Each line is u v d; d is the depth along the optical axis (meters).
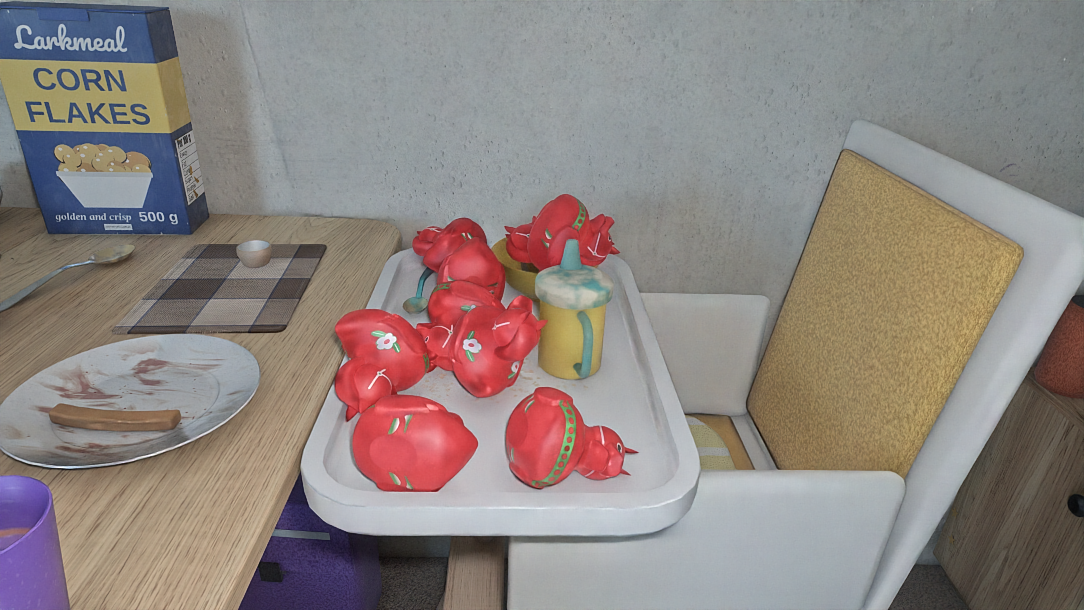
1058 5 0.951
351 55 0.968
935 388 0.547
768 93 1.000
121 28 0.830
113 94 0.863
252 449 0.552
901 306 0.597
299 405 0.608
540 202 1.072
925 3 0.947
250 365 0.631
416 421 0.467
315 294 0.807
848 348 0.676
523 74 0.983
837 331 0.701
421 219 1.082
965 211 0.562
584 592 0.589
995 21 0.959
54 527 0.358
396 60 0.972
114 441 0.543
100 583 0.430
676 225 1.093
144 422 0.550
